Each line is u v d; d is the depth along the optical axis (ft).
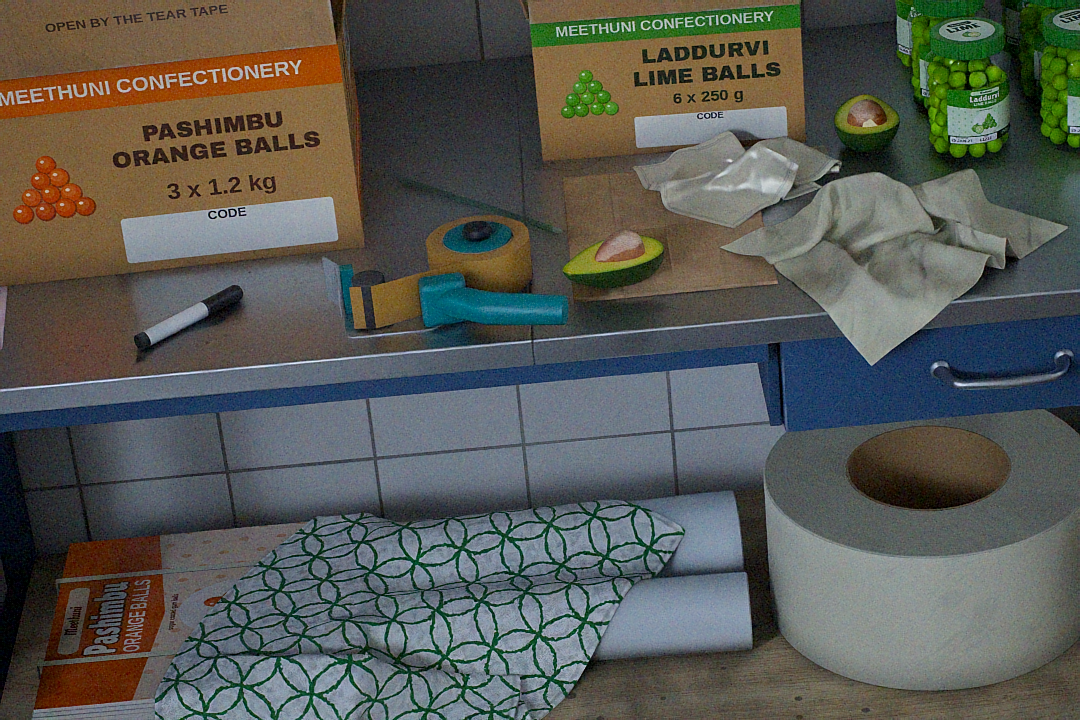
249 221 9.769
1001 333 9.280
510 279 9.363
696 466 12.253
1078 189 9.751
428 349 9.136
